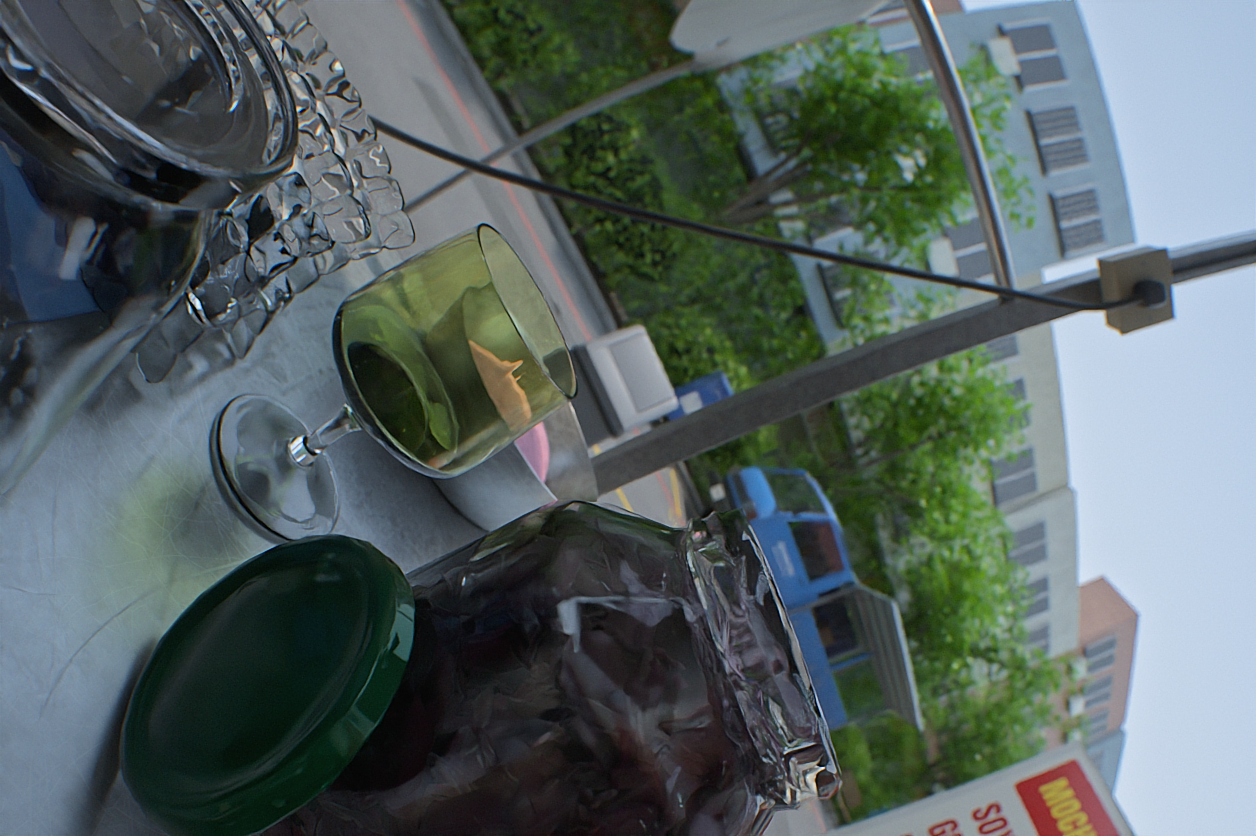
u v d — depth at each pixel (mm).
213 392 241
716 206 8786
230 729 145
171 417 213
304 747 136
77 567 158
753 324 9357
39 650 138
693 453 633
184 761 141
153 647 183
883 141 6945
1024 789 1720
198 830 129
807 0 1249
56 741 137
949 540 12097
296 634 162
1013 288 518
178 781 138
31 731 129
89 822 139
